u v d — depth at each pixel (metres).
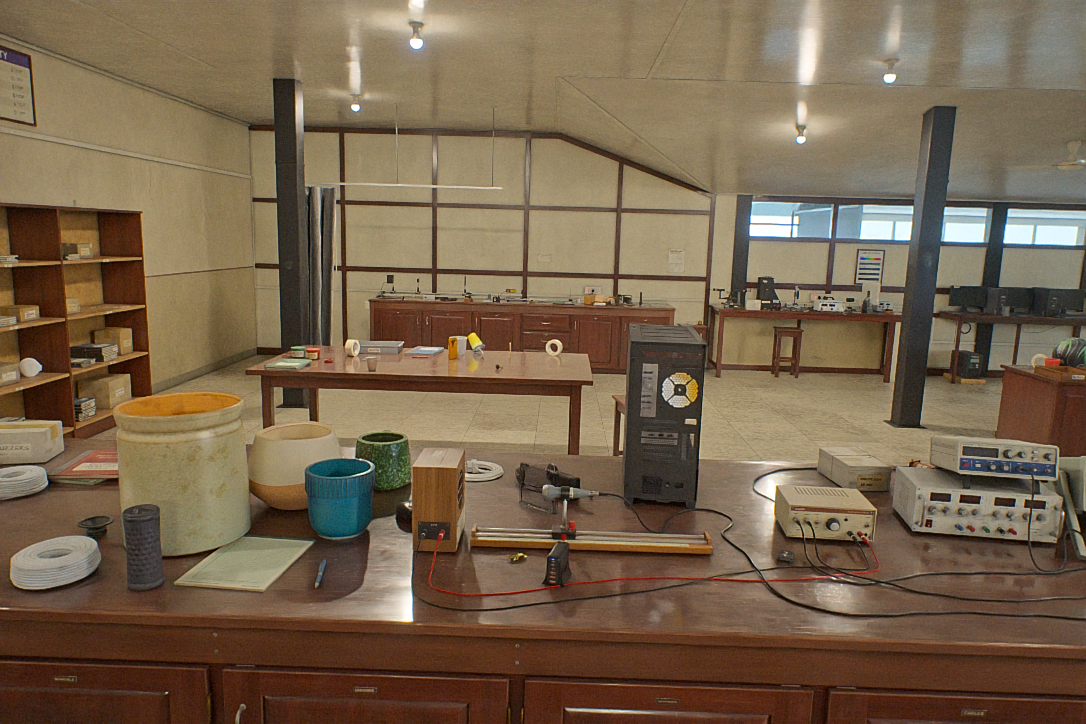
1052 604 1.711
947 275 9.842
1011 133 7.247
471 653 1.577
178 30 5.151
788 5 4.225
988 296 9.686
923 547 2.015
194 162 8.286
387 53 5.638
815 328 9.947
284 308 7.049
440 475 1.853
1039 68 5.512
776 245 9.818
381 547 1.914
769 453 6.105
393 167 9.740
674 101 6.726
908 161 8.180
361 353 5.506
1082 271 9.792
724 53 5.343
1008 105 6.577
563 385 4.813
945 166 6.727
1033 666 1.559
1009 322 9.338
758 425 7.030
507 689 1.576
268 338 10.145
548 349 5.671
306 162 9.749
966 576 1.844
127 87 6.979
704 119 7.138
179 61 6.121
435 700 1.582
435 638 1.573
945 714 1.566
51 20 4.991
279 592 1.661
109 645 1.589
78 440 2.778
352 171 9.758
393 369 4.902
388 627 1.550
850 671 1.568
